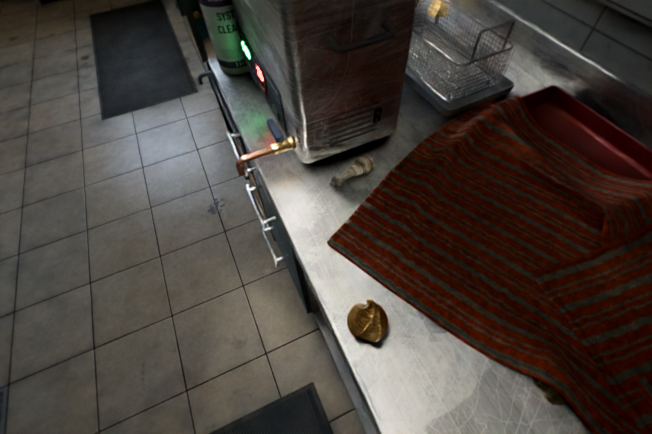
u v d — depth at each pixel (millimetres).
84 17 2857
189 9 1812
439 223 523
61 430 1167
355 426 1139
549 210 529
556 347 401
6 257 1566
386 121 589
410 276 476
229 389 1217
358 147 628
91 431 1161
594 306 439
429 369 412
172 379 1244
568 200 522
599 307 437
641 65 556
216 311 1381
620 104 589
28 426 1178
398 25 458
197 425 1159
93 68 2418
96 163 1883
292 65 441
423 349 426
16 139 2023
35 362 1297
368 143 633
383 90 533
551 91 658
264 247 1540
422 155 604
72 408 1204
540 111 657
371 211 541
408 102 695
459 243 503
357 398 1072
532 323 430
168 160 1874
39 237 1621
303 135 537
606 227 474
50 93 2270
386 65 499
